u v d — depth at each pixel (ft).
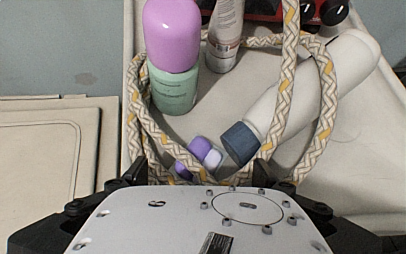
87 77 1.812
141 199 0.385
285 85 0.642
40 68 1.696
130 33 0.979
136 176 0.538
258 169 0.602
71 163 1.321
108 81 1.872
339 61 0.713
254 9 0.985
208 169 0.737
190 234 0.291
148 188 0.432
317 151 0.673
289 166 0.812
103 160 1.382
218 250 0.265
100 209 0.365
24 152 1.330
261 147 0.680
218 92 0.927
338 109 0.939
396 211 0.765
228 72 0.977
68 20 1.437
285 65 0.636
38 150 1.340
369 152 0.864
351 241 0.400
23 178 1.270
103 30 1.512
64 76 1.777
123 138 0.775
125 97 0.841
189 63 0.673
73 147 1.363
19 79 1.758
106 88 1.933
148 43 0.631
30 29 1.465
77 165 1.316
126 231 0.303
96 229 0.315
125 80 0.875
